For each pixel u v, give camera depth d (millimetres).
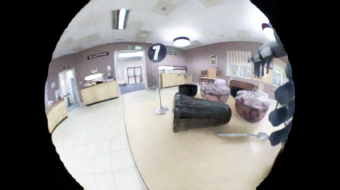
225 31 1781
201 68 4740
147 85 4330
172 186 57
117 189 196
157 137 160
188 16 1434
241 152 79
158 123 213
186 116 131
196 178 65
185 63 5679
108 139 825
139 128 190
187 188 51
